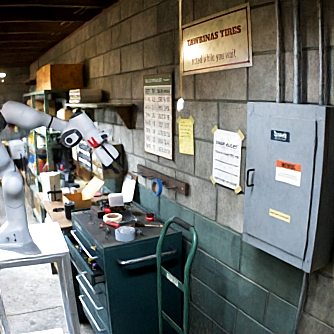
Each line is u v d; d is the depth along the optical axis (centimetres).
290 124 111.0
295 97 116.3
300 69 114.0
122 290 183.6
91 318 207.3
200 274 194.0
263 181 125.3
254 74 140.3
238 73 148.9
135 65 239.8
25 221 174.6
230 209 164.6
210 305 187.8
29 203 554.7
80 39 354.7
